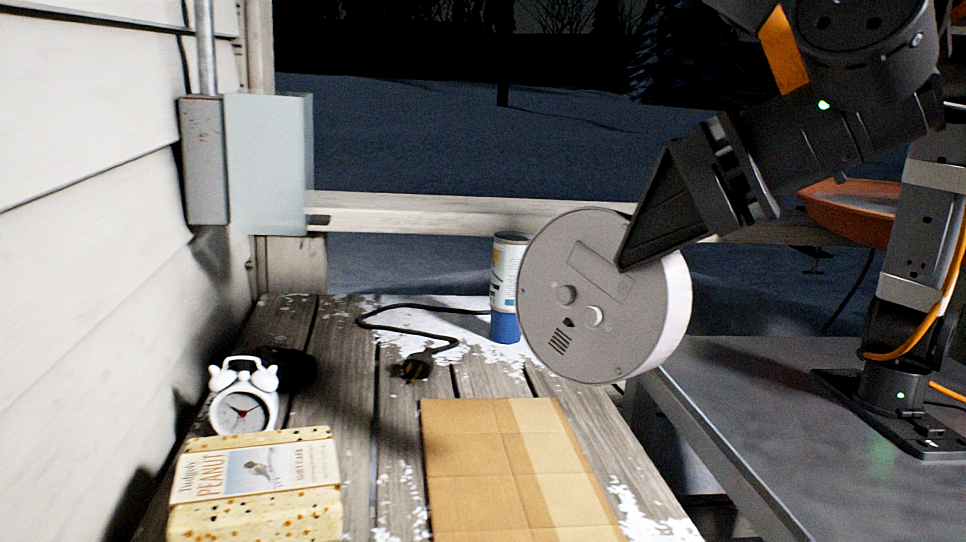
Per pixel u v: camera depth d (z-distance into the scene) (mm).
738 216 405
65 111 413
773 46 396
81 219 444
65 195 430
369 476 587
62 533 432
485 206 1070
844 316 1842
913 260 648
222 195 651
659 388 831
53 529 404
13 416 375
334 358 808
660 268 442
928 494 600
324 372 771
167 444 622
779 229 1101
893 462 648
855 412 743
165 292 621
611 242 467
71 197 437
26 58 373
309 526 445
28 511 379
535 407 716
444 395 737
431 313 975
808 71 346
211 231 792
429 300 1027
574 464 617
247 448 504
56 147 398
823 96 357
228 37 875
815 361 876
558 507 555
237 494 451
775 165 396
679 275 455
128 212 523
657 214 434
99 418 473
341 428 657
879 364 718
